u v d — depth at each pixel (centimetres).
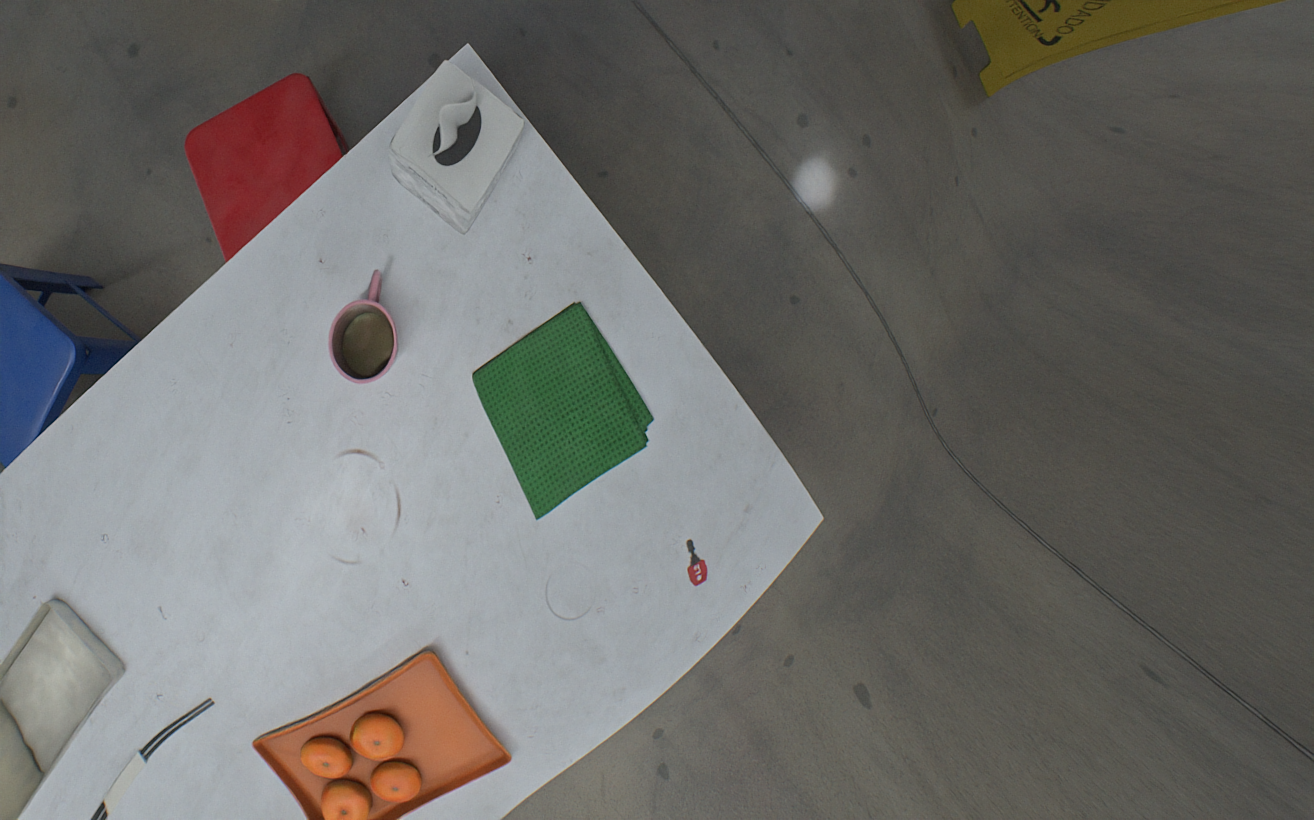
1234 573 142.5
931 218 161.1
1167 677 137.7
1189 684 137.8
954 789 131.1
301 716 73.4
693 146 167.0
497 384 81.6
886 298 156.8
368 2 177.5
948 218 160.7
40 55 175.4
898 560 139.2
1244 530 144.3
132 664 74.4
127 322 158.9
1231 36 171.9
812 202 163.1
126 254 162.7
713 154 166.4
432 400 82.5
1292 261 157.7
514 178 88.8
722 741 130.7
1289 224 159.8
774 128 167.7
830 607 137.4
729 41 173.4
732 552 77.3
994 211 160.4
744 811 128.0
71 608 76.0
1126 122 166.3
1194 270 156.7
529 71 172.3
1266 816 135.1
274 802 69.3
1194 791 134.7
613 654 74.9
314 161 120.0
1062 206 160.4
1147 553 142.0
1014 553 140.2
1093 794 133.0
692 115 168.8
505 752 69.2
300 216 88.1
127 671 74.0
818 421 150.6
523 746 71.8
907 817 129.6
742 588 76.0
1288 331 154.0
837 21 174.4
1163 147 164.5
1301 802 136.0
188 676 74.4
